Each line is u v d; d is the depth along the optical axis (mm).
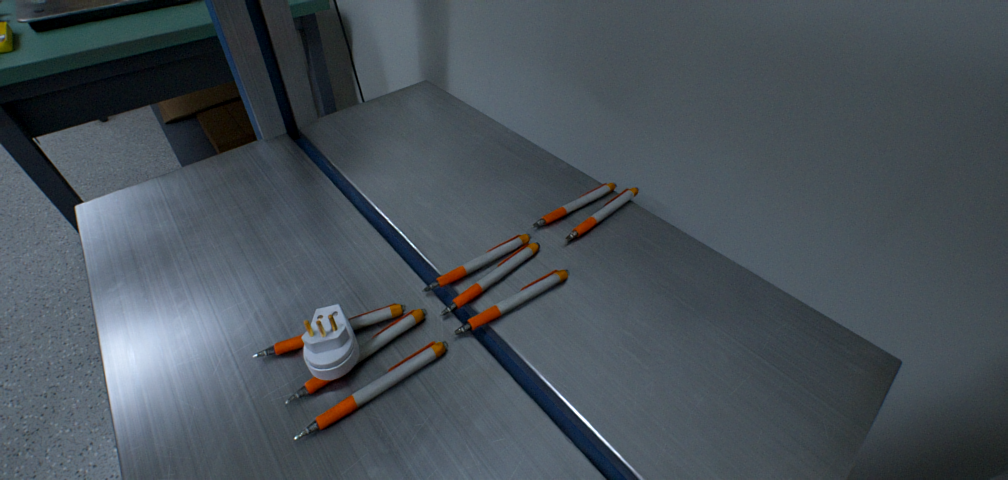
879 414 484
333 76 1396
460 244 480
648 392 353
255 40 562
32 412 1123
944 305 396
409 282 441
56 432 1085
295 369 372
